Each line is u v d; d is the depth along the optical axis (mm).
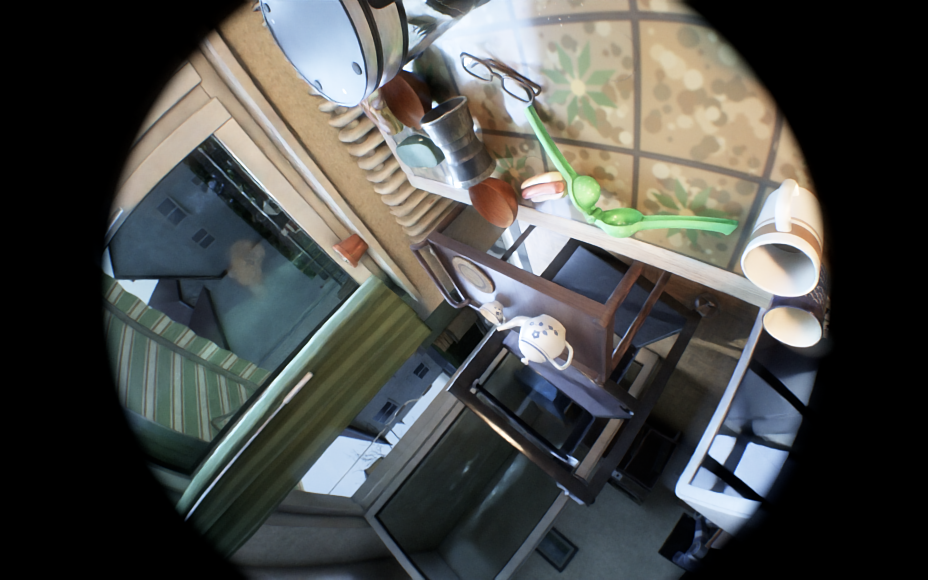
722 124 298
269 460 968
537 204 635
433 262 1485
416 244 1047
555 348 861
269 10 253
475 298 1288
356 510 2046
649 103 338
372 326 1101
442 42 464
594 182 463
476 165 564
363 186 1093
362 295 1043
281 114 823
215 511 887
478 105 528
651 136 369
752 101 255
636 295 1418
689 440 2819
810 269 271
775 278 303
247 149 859
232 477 918
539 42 367
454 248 964
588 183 461
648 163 401
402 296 1435
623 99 356
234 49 668
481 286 1074
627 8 271
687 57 271
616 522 2853
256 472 951
